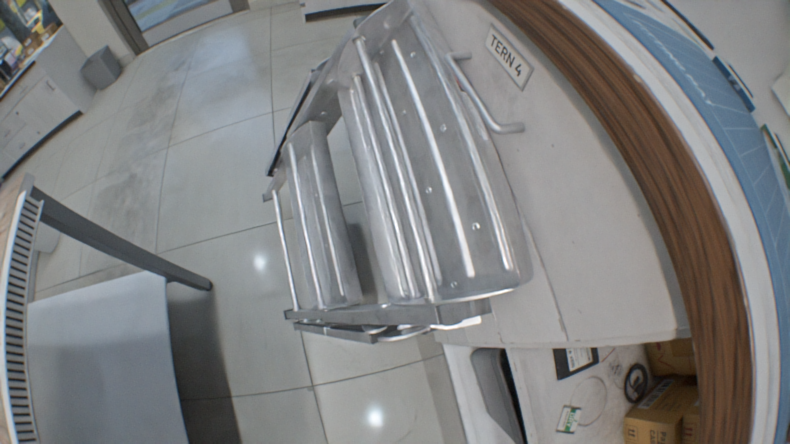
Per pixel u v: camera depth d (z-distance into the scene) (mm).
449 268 335
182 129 1220
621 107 94
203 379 809
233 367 829
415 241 309
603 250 155
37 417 461
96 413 529
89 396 548
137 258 555
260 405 785
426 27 268
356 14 1579
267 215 1028
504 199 240
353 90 471
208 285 900
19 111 922
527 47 169
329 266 608
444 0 252
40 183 1183
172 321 879
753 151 71
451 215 316
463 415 671
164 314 665
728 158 64
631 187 121
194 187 1085
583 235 173
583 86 113
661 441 220
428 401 792
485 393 635
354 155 447
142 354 619
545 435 341
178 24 1573
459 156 299
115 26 1259
